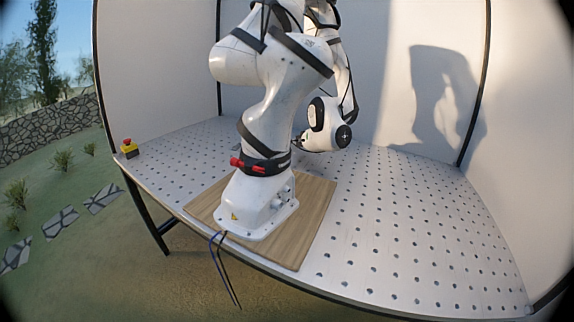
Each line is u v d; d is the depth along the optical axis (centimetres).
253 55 28.4
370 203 47.3
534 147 20.2
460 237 31.6
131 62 62.2
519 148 26.9
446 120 65.2
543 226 12.4
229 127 103.4
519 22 17.4
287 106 32.4
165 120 89.8
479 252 25.7
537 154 18.9
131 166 58.9
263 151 35.8
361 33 69.6
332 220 41.9
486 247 26.1
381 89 76.2
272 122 33.5
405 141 79.5
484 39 40.1
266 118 33.0
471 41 44.6
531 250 13.9
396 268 28.3
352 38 72.5
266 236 35.6
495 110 40.7
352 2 64.4
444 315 16.6
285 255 31.6
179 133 93.3
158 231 92.2
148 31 63.5
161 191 47.8
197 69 99.7
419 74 64.5
